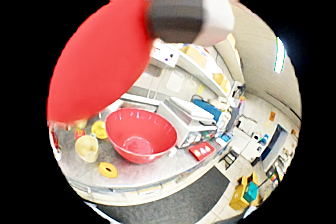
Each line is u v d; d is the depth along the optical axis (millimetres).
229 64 973
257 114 2082
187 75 798
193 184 831
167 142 325
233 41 567
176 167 296
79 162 74
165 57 387
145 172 219
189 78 830
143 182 177
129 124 349
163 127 387
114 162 189
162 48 350
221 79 805
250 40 443
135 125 375
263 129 1721
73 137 115
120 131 292
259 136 1655
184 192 671
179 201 517
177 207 421
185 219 229
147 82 629
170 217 256
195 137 435
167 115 563
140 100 660
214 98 1296
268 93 1188
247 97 2555
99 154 172
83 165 81
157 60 404
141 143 348
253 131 2135
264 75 882
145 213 244
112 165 159
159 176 225
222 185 810
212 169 1224
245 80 1896
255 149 1600
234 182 845
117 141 250
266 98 1572
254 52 618
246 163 1556
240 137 2290
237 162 1583
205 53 757
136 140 350
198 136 446
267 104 1645
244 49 776
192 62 483
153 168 251
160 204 427
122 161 214
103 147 211
